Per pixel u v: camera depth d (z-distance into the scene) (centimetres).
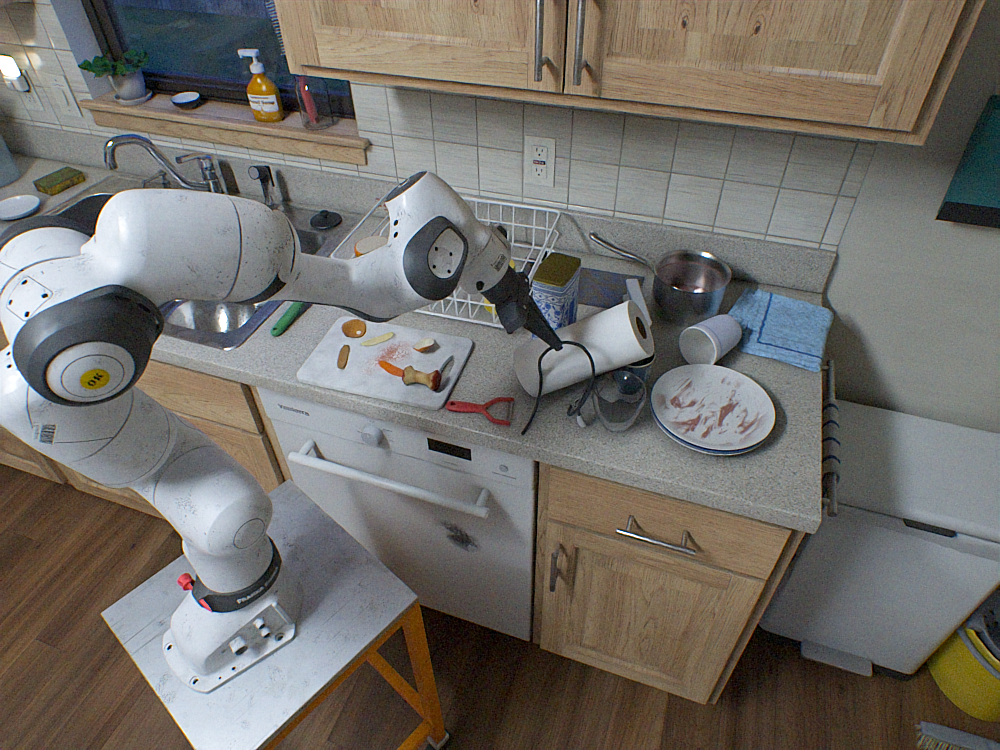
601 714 167.2
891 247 133.7
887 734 162.4
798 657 176.7
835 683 171.5
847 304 144.9
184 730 96.9
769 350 128.4
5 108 196.6
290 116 170.0
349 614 109.6
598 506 120.5
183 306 160.2
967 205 118.1
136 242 59.5
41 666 179.3
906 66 85.9
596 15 94.6
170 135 179.3
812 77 90.5
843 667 169.4
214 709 99.0
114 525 212.3
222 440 153.5
